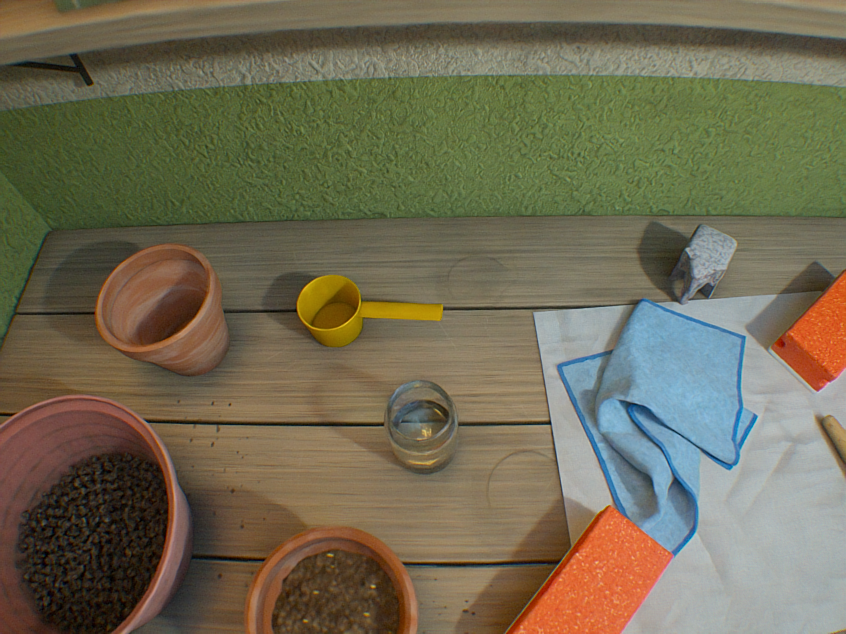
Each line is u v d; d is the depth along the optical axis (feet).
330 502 1.713
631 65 1.699
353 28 1.603
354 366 1.954
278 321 2.059
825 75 1.676
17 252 2.187
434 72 1.740
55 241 2.309
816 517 1.605
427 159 2.074
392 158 2.070
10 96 1.751
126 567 1.506
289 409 1.878
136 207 2.295
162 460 1.460
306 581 1.315
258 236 2.271
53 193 2.202
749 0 0.897
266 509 1.705
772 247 2.159
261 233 2.278
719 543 1.590
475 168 2.113
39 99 1.775
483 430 1.819
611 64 1.699
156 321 1.938
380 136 1.976
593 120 1.900
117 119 1.876
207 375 1.953
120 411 1.534
